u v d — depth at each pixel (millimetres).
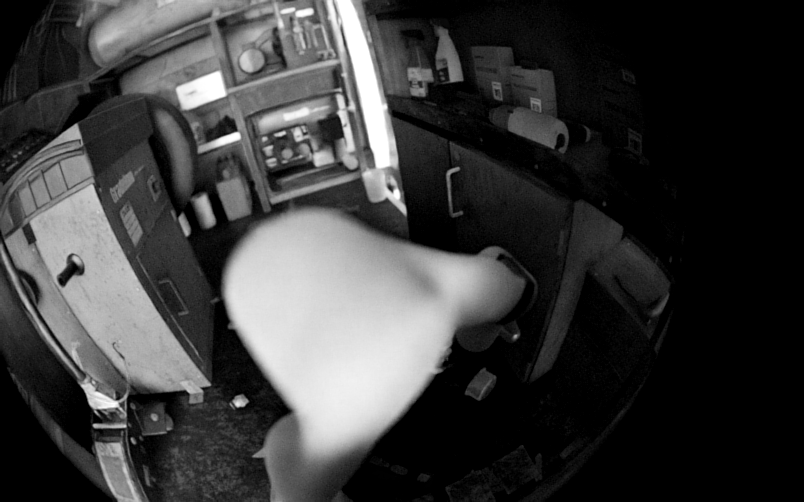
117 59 1410
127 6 1293
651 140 342
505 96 770
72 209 604
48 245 614
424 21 990
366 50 2243
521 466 379
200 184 2141
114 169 725
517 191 562
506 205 613
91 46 1316
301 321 131
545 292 533
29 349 610
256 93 1747
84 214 618
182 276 1026
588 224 461
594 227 472
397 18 952
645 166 318
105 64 1487
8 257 441
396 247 237
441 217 969
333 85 1818
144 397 904
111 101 1015
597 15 331
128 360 815
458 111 765
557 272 489
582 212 442
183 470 636
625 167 335
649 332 279
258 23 2087
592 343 481
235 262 169
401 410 161
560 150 450
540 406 601
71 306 699
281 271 148
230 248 1722
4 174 506
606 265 481
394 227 1544
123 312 744
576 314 546
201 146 1758
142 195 883
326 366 119
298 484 216
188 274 1089
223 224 2004
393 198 1790
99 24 1274
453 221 894
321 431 134
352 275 137
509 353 716
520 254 603
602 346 443
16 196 508
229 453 703
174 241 1050
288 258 151
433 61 1061
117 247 672
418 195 1104
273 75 1689
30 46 606
